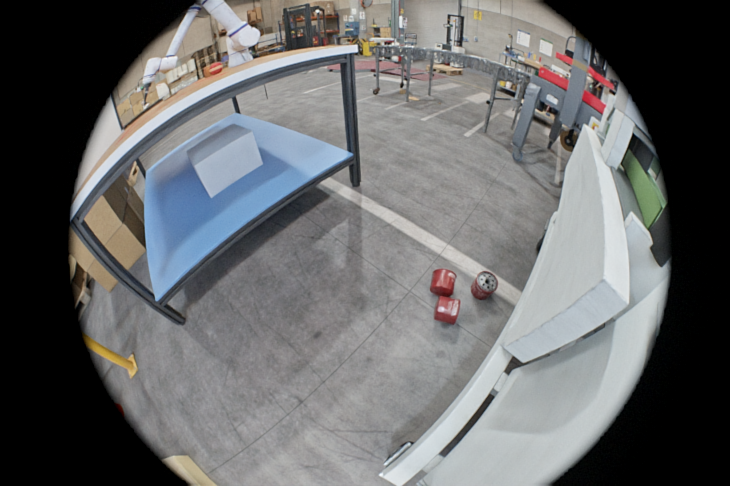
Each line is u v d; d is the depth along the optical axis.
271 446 0.534
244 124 1.607
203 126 2.540
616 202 0.223
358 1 4.484
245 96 3.349
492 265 0.986
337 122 1.963
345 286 0.948
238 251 1.068
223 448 0.484
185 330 0.790
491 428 0.339
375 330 0.831
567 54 0.742
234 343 0.781
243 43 0.875
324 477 0.471
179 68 4.196
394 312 0.874
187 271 0.730
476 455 0.282
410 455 0.394
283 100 2.682
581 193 0.365
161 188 1.133
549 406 0.226
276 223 1.176
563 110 0.924
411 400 0.664
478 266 0.987
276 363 0.745
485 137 1.810
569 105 0.856
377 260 1.022
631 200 0.221
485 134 1.854
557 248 0.393
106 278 0.798
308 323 0.849
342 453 0.541
